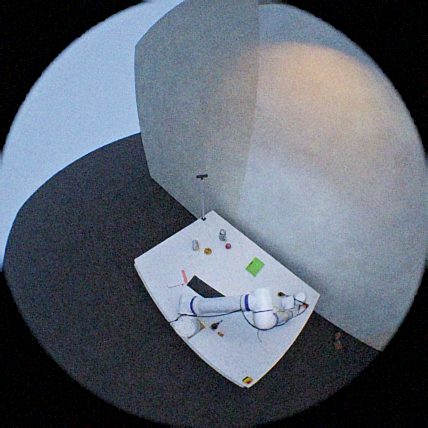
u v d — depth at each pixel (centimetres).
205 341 81.4
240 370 57.3
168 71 119.5
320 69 31.8
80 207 301.1
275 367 82.6
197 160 185.7
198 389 61.1
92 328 96.7
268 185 122.2
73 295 124.6
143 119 255.2
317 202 90.6
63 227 235.4
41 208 284.4
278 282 122.7
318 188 85.0
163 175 318.1
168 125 193.1
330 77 31.1
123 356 81.3
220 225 180.3
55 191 385.2
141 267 130.8
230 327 91.8
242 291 118.1
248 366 59.9
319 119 58.2
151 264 135.0
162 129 213.6
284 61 44.8
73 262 174.4
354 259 73.5
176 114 163.7
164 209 305.6
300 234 117.7
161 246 153.1
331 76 29.9
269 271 132.9
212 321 96.2
